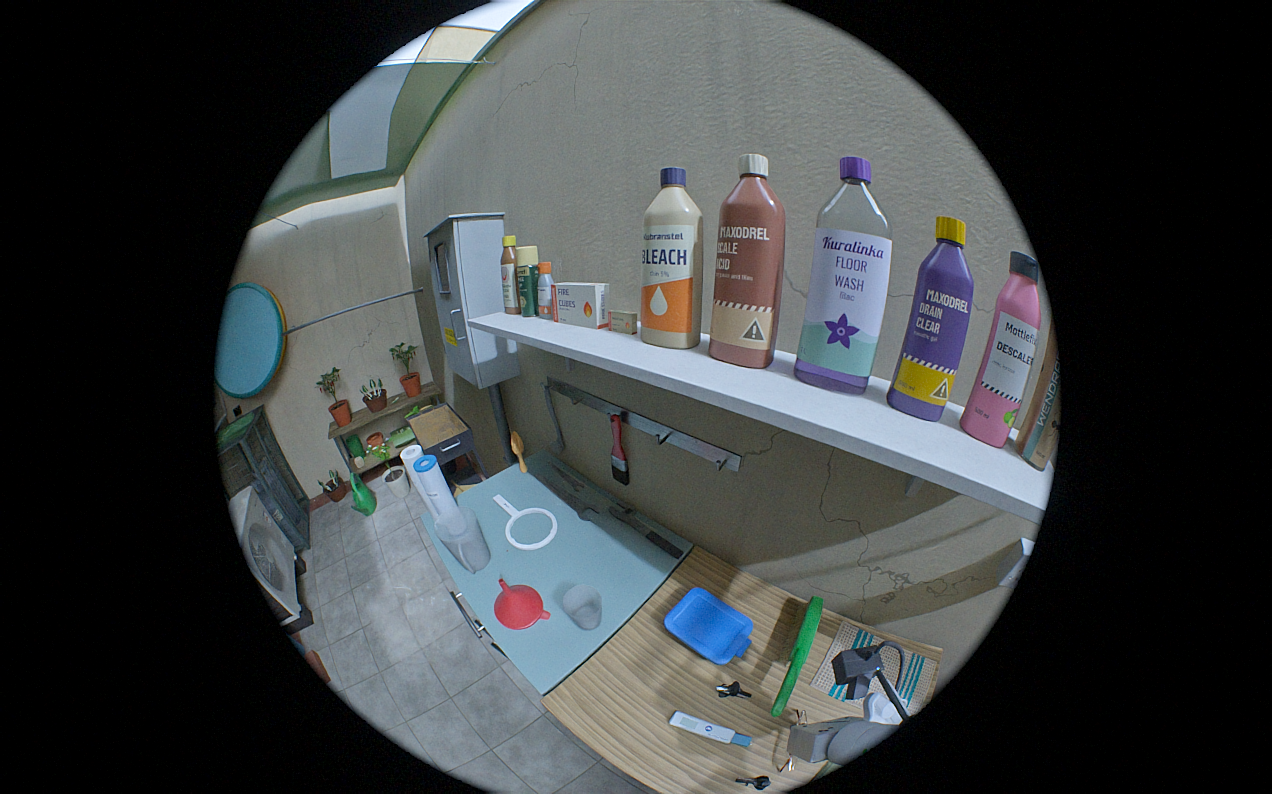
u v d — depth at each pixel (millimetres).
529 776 438
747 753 243
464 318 796
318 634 641
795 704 314
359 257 1496
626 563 658
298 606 640
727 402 292
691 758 251
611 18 292
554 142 539
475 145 750
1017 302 119
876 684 287
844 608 472
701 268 382
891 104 162
